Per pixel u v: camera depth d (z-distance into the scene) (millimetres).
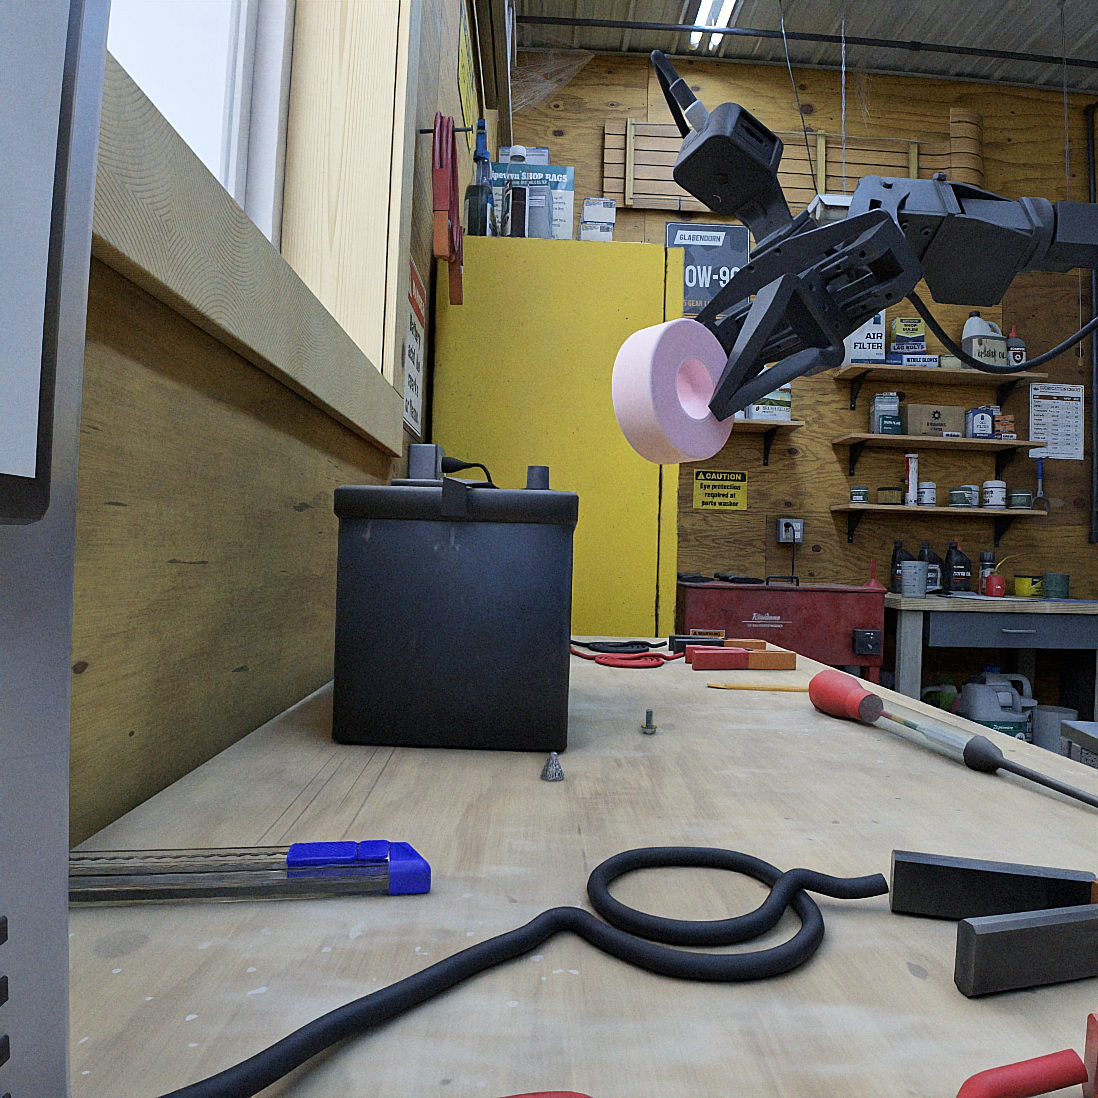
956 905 276
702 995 228
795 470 3358
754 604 2739
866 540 3363
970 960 226
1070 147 3421
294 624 675
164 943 246
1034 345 3401
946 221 432
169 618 436
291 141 1016
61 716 114
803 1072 193
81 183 114
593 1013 218
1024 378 3213
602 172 3351
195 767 475
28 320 94
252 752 483
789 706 690
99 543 360
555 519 506
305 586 705
